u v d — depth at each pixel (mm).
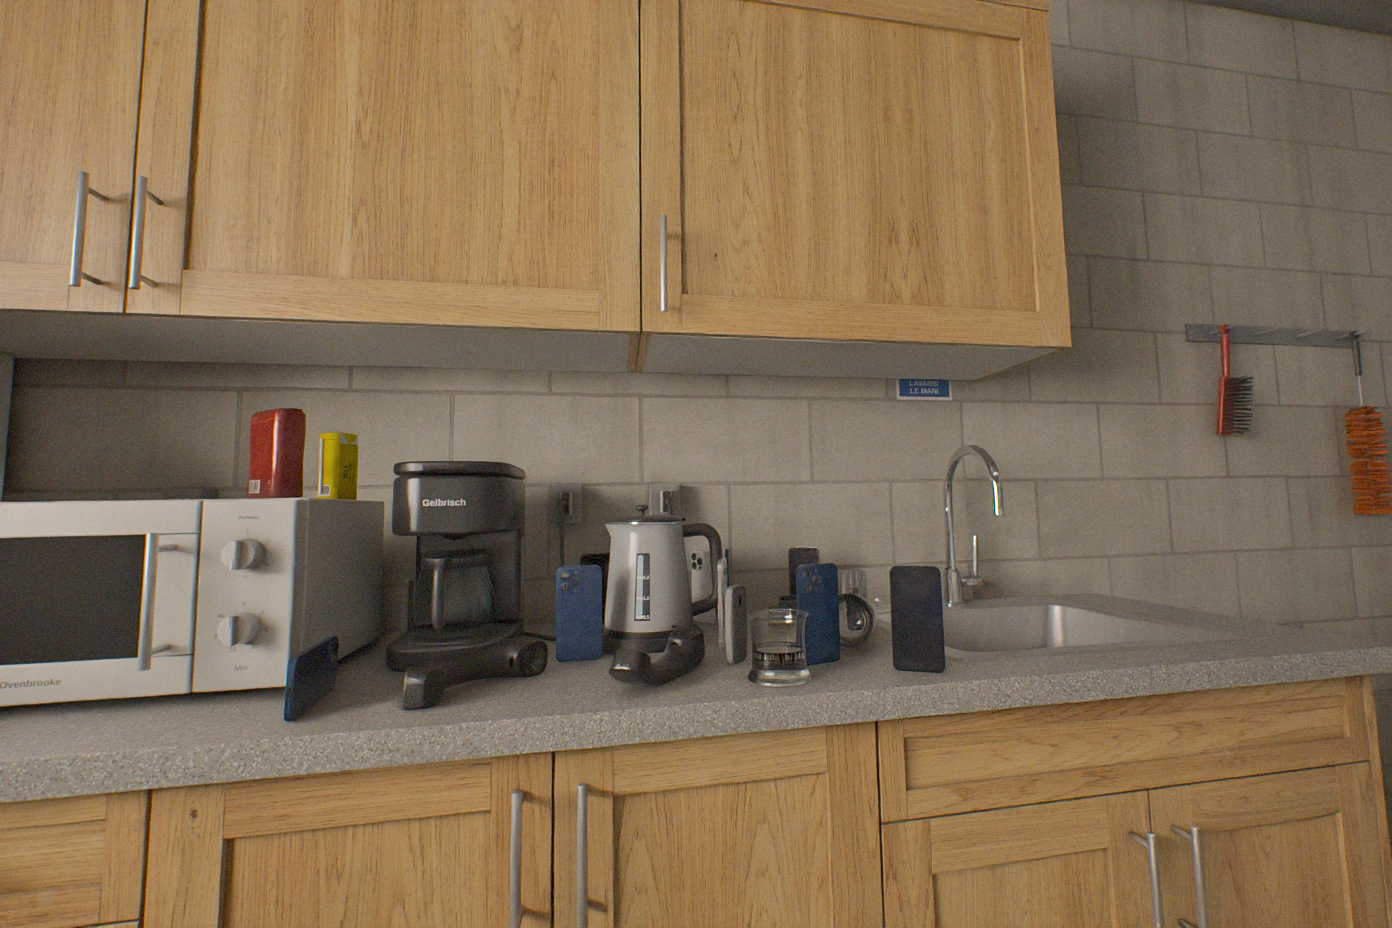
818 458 1458
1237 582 1658
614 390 1378
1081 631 1328
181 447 1203
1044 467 1575
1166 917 884
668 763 770
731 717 751
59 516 770
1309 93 1875
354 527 1005
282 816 684
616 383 1381
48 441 1161
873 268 1174
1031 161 1258
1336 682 981
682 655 886
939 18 1246
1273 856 938
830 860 799
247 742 650
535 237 1054
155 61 956
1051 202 1258
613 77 1099
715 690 796
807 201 1160
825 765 808
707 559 1269
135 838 656
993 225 1235
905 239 1193
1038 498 1563
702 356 1247
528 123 1070
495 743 697
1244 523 1680
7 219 905
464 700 775
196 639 787
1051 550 1556
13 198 909
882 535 1471
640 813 765
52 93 932
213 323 973
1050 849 859
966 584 1406
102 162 929
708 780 777
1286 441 1734
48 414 1165
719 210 1124
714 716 747
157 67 956
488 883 725
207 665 786
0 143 912
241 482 1218
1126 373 1650
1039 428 1582
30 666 750
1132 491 1620
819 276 1151
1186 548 1636
